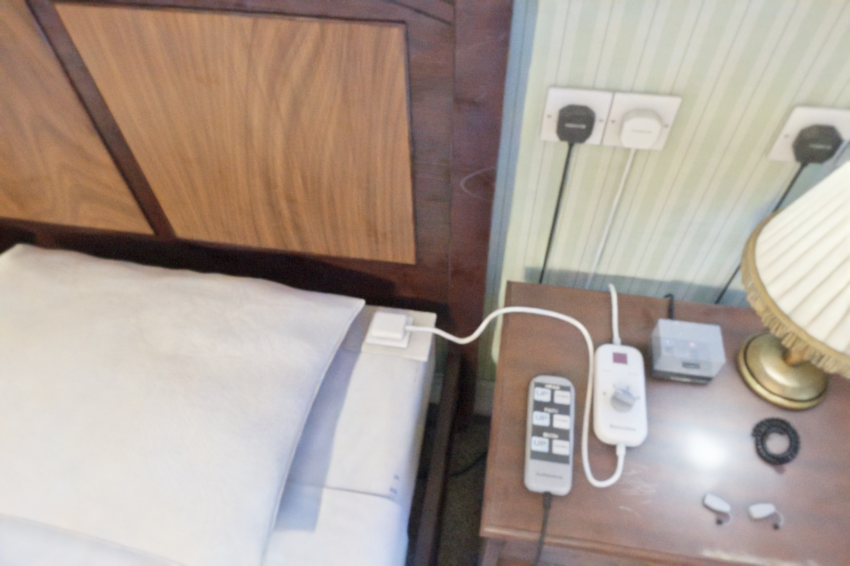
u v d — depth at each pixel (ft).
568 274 3.566
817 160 2.544
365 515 2.647
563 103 2.611
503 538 2.437
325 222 3.133
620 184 2.859
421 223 3.036
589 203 3.089
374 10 2.169
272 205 3.095
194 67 2.484
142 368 2.481
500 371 2.885
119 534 2.283
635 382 2.725
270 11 2.240
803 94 2.428
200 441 2.356
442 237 3.094
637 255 3.338
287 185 2.957
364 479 2.763
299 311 2.833
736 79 2.424
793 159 2.644
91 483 2.283
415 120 2.530
